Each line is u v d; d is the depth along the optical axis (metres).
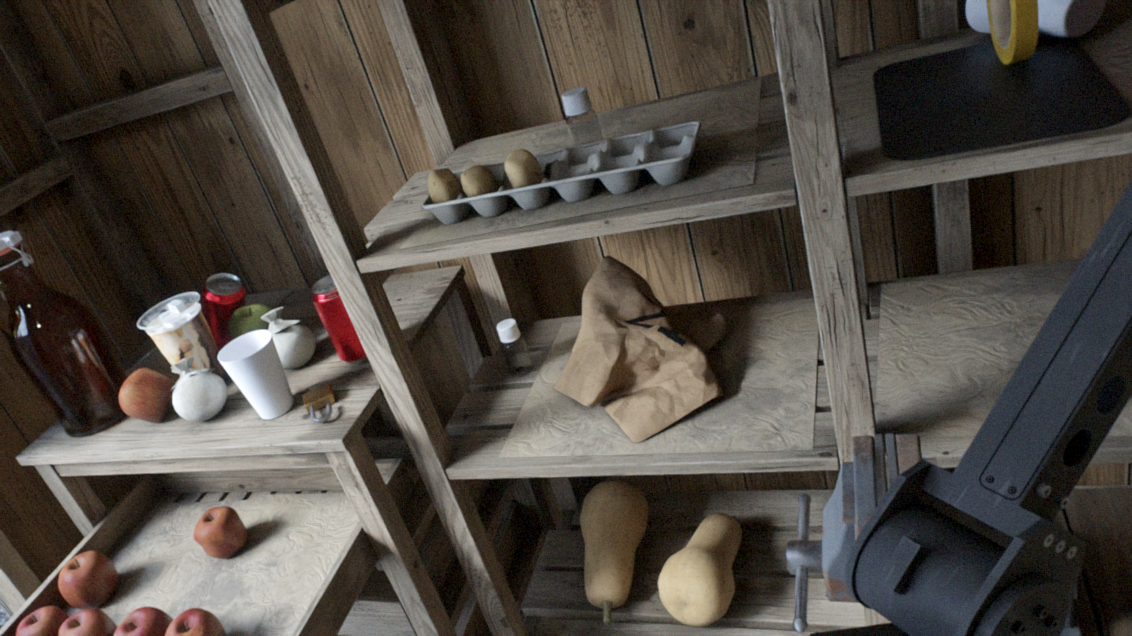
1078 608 0.687
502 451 1.116
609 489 1.393
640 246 1.348
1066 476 0.376
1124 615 0.670
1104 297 0.371
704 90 1.097
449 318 1.423
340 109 1.395
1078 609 0.686
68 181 1.605
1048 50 0.835
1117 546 0.721
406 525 1.229
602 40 1.194
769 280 1.306
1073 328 0.376
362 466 1.096
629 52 1.190
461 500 1.160
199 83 1.385
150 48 1.455
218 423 1.198
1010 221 1.143
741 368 1.099
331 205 0.954
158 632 1.104
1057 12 0.823
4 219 1.498
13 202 1.470
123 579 1.322
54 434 1.354
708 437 1.005
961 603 0.361
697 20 1.138
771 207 0.784
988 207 1.143
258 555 1.259
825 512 0.756
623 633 1.276
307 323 1.399
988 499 0.379
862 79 0.941
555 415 1.146
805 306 1.171
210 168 1.554
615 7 1.164
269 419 1.158
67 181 1.606
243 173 1.535
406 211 1.075
